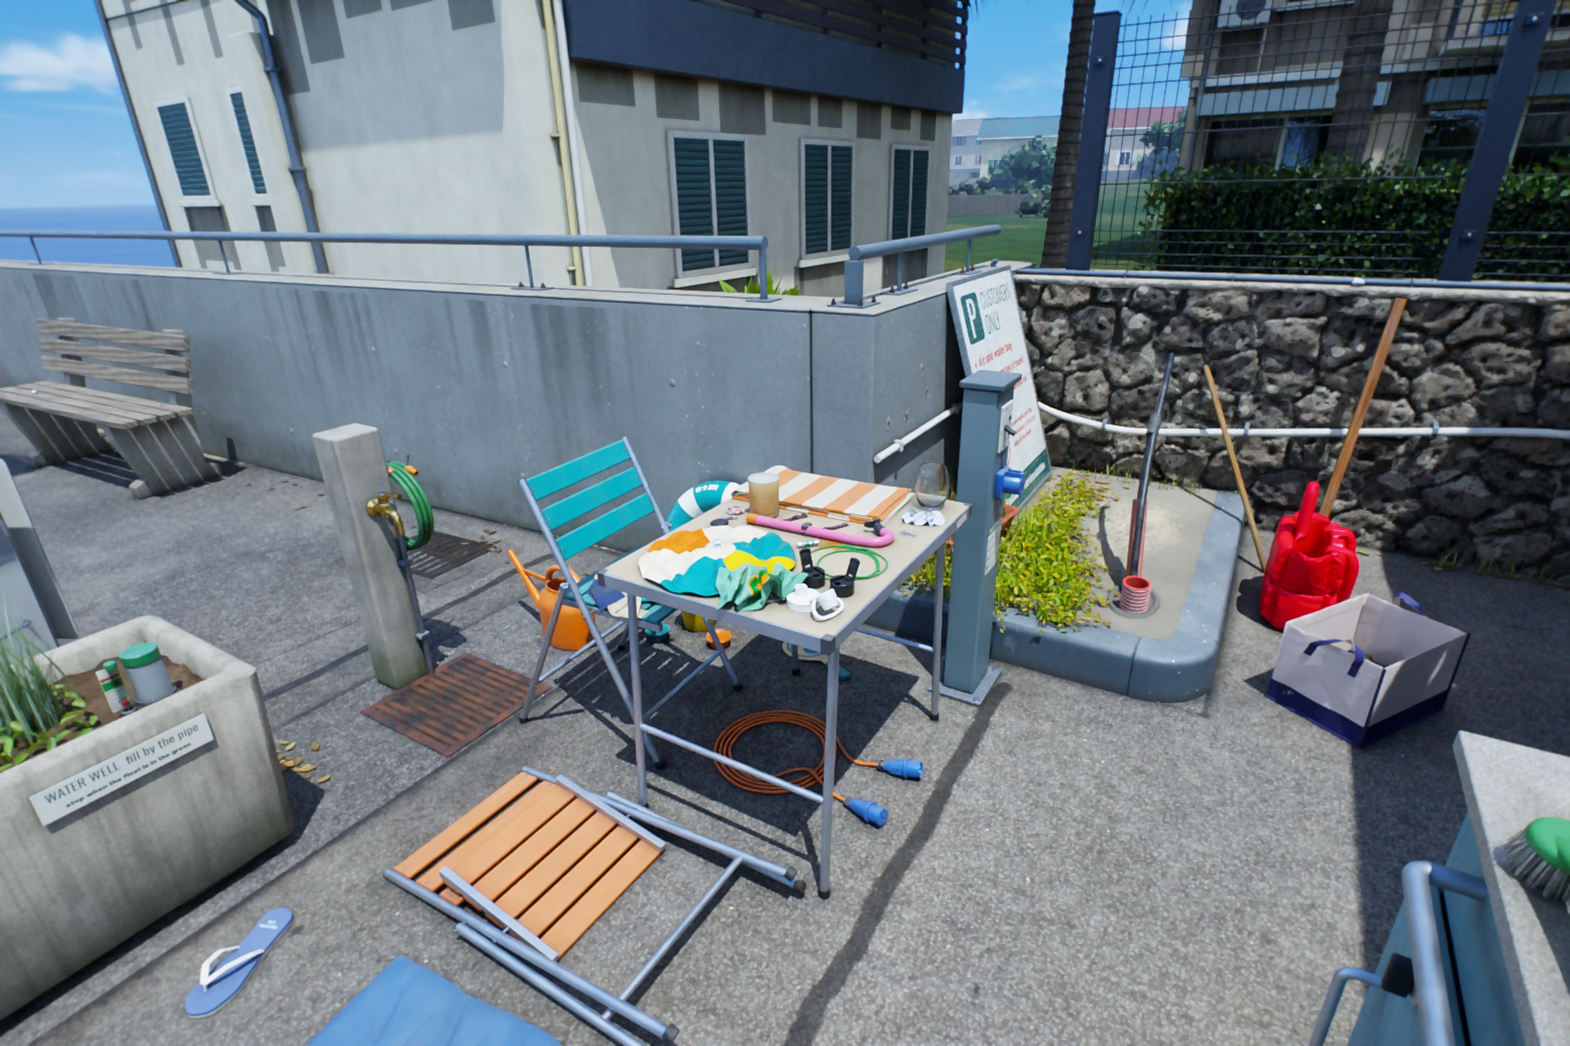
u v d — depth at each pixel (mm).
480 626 2971
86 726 1699
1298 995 1564
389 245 7501
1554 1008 431
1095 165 3577
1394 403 3218
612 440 3347
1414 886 576
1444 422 3161
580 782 2173
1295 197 5622
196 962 1684
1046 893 1801
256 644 2881
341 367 4064
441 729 2394
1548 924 479
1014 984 1598
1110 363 3734
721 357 2938
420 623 2588
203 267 11244
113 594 3275
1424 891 571
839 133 9491
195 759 1727
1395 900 1763
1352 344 3229
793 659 2603
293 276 4247
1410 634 2423
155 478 4362
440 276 7214
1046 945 1678
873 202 10470
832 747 1663
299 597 3214
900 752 2260
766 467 3018
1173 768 2174
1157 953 1655
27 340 5730
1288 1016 1525
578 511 2198
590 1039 1513
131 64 10438
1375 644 2522
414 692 2578
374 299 3753
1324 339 3272
